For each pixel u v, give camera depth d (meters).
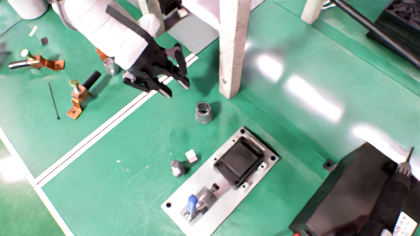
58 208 0.568
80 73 0.724
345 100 0.680
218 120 0.658
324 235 0.427
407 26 0.664
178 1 0.821
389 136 0.635
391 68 0.722
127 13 0.398
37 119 0.664
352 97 0.684
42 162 0.614
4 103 0.685
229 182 0.554
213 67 0.729
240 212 0.562
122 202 0.573
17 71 0.730
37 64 0.698
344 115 0.661
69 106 0.679
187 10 0.826
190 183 0.579
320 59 0.738
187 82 0.532
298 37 0.774
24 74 0.726
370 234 0.351
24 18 0.815
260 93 0.692
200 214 0.547
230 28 0.464
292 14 0.815
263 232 0.544
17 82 0.714
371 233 0.352
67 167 0.609
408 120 0.653
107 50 0.401
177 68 0.514
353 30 0.784
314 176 0.594
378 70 0.721
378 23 0.717
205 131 0.645
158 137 0.640
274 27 0.792
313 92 0.692
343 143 0.629
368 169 0.474
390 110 0.666
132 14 0.820
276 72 0.720
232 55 0.523
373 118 0.657
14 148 0.630
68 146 0.631
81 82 0.711
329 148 0.624
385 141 0.629
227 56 0.538
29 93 0.698
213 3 0.839
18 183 1.386
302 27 0.791
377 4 0.832
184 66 0.486
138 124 0.655
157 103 0.681
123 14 0.387
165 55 0.461
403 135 0.636
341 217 0.439
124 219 0.558
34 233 1.277
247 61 0.737
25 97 0.693
